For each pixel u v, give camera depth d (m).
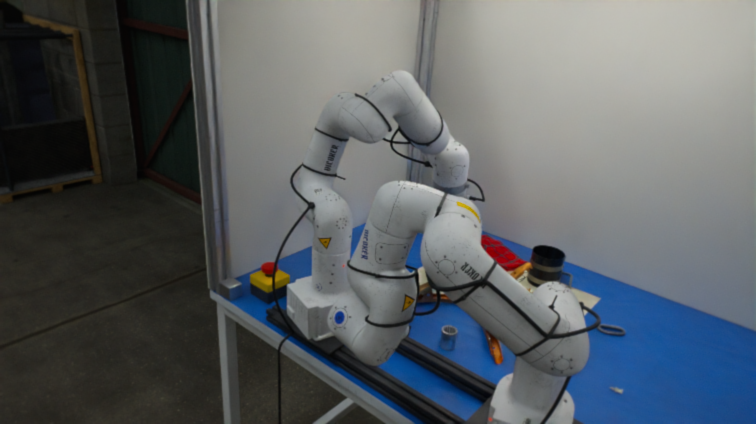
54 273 3.038
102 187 4.191
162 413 2.151
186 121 3.903
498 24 1.542
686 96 1.291
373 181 1.729
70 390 2.239
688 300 1.411
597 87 1.414
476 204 1.750
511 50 1.537
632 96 1.366
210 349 2.518
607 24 1.360
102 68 3.905
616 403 1.071
